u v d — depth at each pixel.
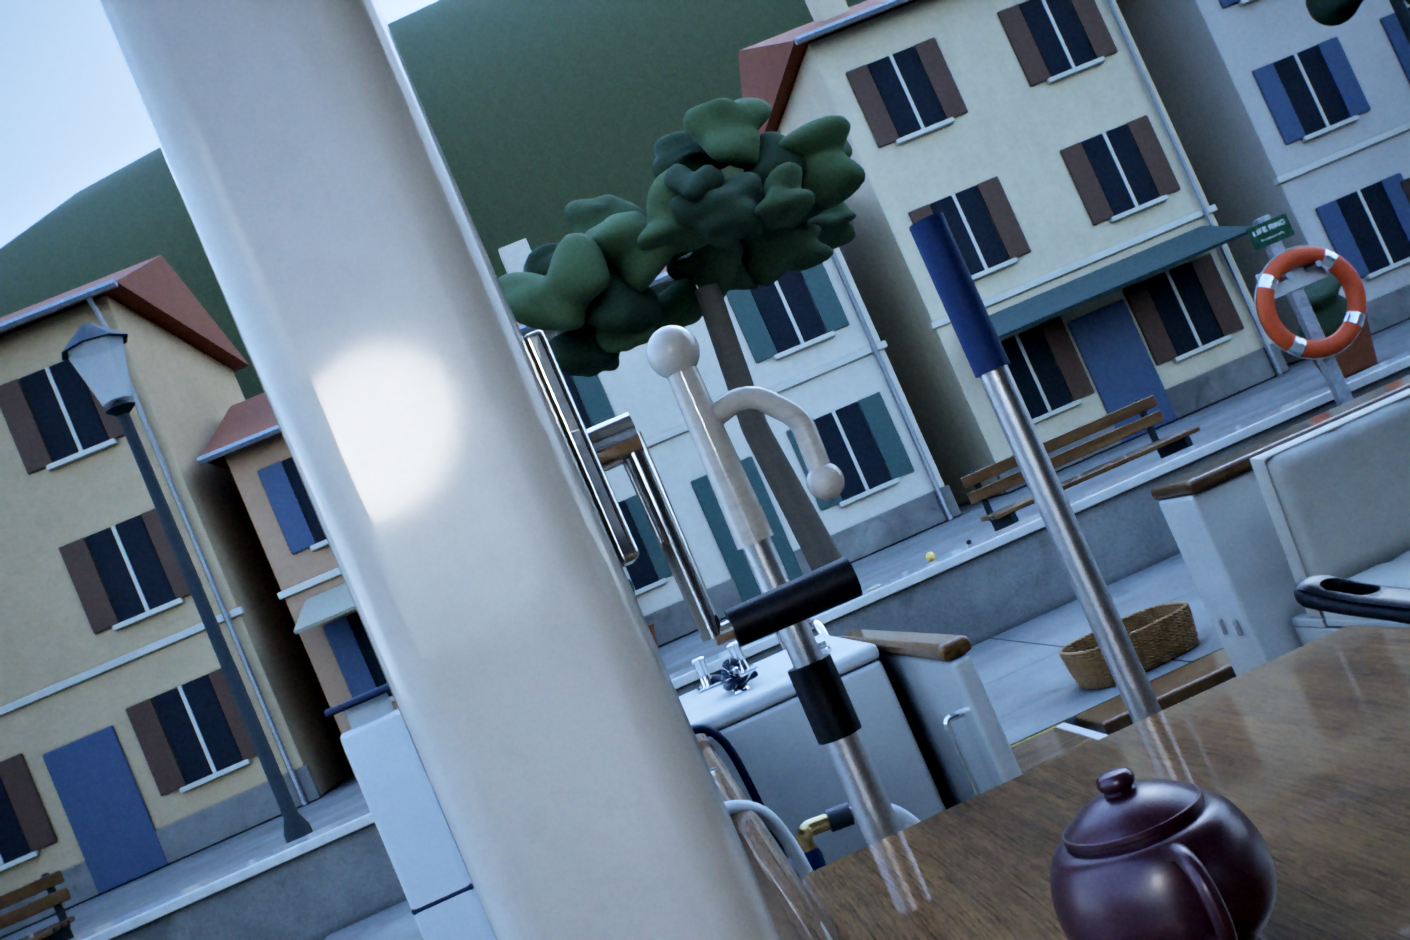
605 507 0.736
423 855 4.901
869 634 2.925
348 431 0.695
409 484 0.695
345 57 0.709
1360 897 0.550
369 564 0.693
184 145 0.703
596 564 0.705
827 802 2.639
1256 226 7.749
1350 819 0.633
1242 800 0.719
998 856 0.802
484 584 0.694
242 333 0.709
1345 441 3.019
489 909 0.695
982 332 1.029
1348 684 0.843
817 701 0.998
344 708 4.908
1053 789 0.892
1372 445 3.023
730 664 2.880
